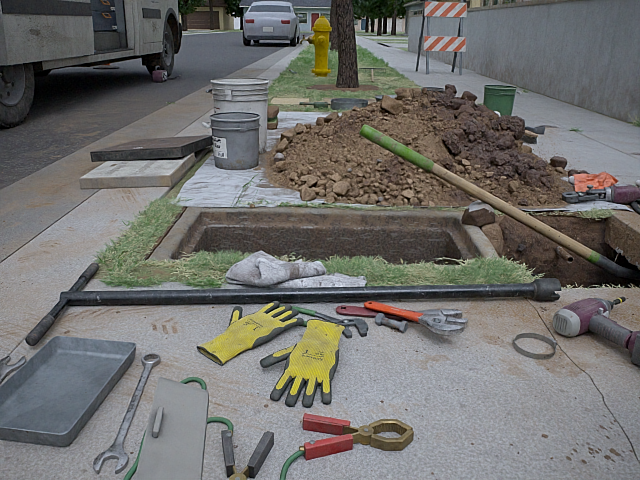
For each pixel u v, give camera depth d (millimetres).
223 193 2176
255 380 1031
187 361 1084
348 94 5436
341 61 5862
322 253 2019
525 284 1338
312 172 2377
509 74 7047
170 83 6262
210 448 862
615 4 4420
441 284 1413
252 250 2018
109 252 1559
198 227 1935
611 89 4481
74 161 2692
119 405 954
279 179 2366
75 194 2176
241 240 2002
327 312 1281
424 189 2134
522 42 6583
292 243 2004
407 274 1447
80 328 1192
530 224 1858
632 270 1898
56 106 4455
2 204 2044
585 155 2959
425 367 1080
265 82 2746
